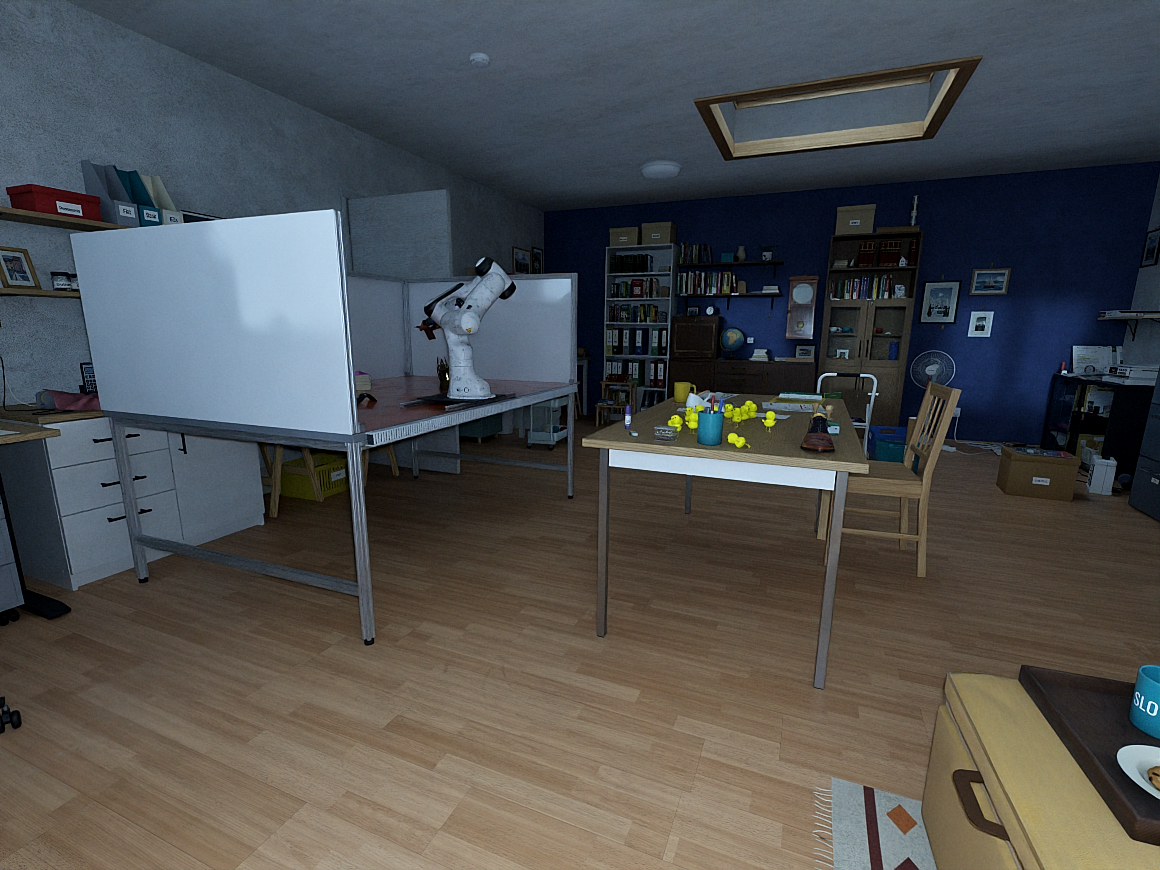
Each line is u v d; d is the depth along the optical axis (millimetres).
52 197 2363
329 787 1321
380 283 3583
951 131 4026
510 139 4277
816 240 5783
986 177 5137
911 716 1582
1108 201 4840
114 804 1269
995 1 2444
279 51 2943
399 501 3504
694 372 6173
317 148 3792
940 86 3608
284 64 3088
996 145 4317
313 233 1633
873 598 2282
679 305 6467
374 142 4258
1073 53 2891
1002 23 2617
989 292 5280
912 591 2347
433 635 1978
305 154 3710
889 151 4483
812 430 1684
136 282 1969
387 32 2744
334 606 2178
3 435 1868
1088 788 808
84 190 2627
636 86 3328
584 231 6746
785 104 4399
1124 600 2284
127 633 1974
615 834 1204
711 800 1294
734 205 6029
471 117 3839
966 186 5208
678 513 3321
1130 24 2616
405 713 1577
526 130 4080
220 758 1407
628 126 3982
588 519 3202
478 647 1906
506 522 3141
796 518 3250
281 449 3177
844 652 1896
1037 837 740
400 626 2036
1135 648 1935
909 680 1746
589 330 6966
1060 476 3620
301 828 1212
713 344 6096
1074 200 4926
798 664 1825
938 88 3673
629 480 4040
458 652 1876
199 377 1942
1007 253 5183
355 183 4123
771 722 1553
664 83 3284
